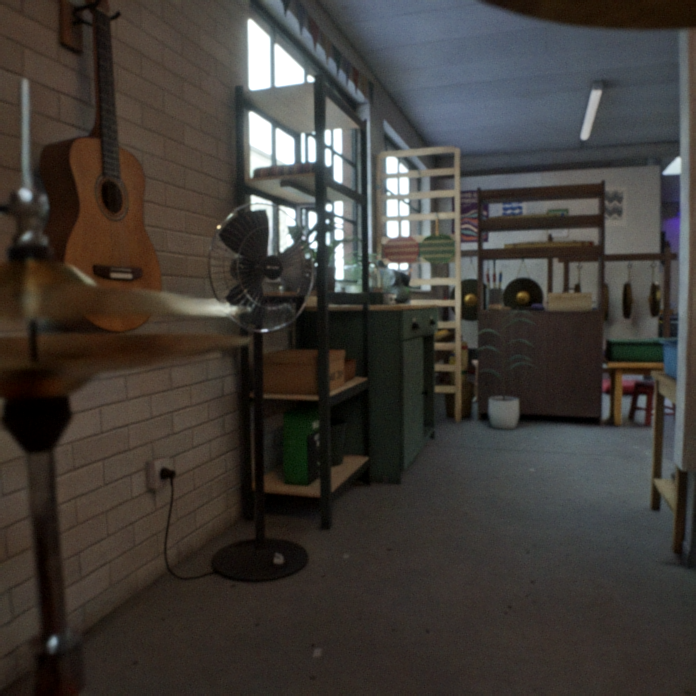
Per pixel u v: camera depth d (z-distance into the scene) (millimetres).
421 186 6467
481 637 1509
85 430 1562
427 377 3743
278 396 2290
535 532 2203
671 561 1914
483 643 1481
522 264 6564
